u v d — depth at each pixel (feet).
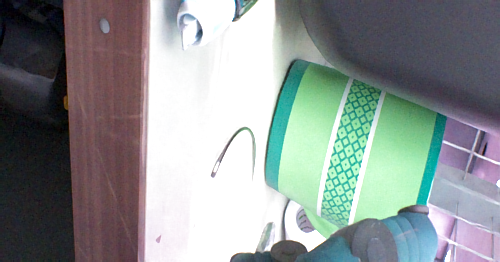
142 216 0.656
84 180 0.670
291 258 0.625
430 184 1.068
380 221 0.516
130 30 0.559
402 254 0.520
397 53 0.866
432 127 1.101
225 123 0.882
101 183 0.660
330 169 1.136
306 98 1.170
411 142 1.092
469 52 0.832
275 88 1.152
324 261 0.485
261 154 1.175
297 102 1.171
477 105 0.836
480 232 23.076
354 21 0.884
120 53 0.575
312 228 1.774
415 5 0.853
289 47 1.185
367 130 1.117
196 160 0.793
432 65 0.851
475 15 0.826
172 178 0.721
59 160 2.018
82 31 0.586
